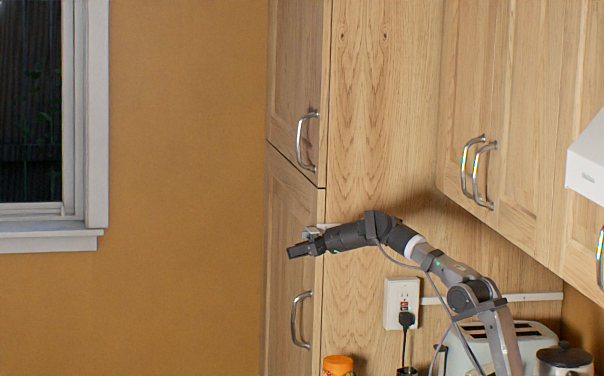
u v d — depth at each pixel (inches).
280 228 154.16
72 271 178.79
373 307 141.82
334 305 140.95
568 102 109.83
